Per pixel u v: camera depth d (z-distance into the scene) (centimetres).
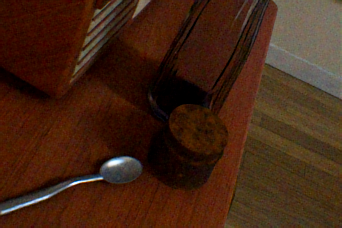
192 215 54.4
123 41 69.0
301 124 212.0
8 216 47.3
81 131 56.6
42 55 53.8
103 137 57.1
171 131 53.7
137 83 64.6
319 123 216.5
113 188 53.2
